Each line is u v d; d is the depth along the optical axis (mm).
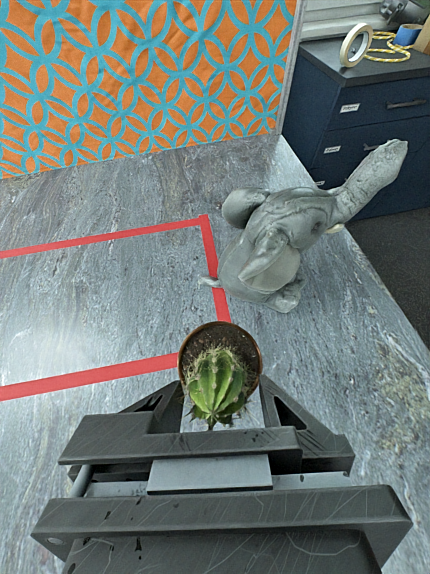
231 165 656
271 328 390
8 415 344
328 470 87
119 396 348
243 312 409
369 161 228
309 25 954
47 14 435
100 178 666
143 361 374
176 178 640
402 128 955
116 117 617
